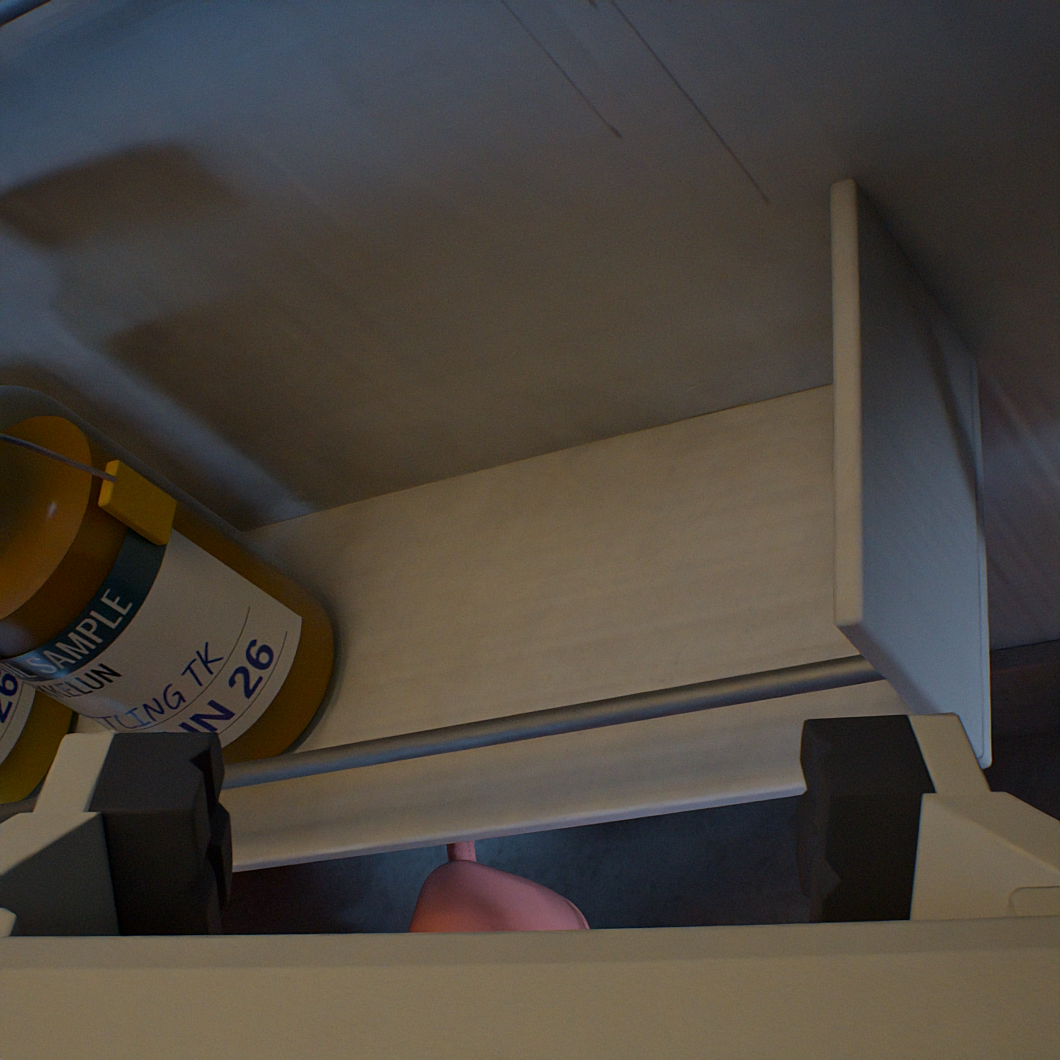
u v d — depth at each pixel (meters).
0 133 0.404
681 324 0.447
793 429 0.463
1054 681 0.581
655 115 0.381
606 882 0.693
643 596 0.469
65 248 0.442
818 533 0.447
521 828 0.465
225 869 0.185
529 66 0.371
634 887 0.685
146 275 0.449
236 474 0.533
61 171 0.415
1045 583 0.542
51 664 0.458
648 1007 0.125
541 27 0.360
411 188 0.411
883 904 0.171
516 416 0.492
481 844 0.731
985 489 0.499
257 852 0.509
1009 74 0.356
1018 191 0.388
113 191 0.420
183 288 0.453
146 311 0.463
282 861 0.506
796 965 0.128
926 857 0.166
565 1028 0.124
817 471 0.454
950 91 0.363
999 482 0.495
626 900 0.685
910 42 0.352
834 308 0.380
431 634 0.504
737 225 0.411
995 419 0.468
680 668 0.455
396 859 0.752
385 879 0.751
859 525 0.357
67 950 0.135
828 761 0.171
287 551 0.547
